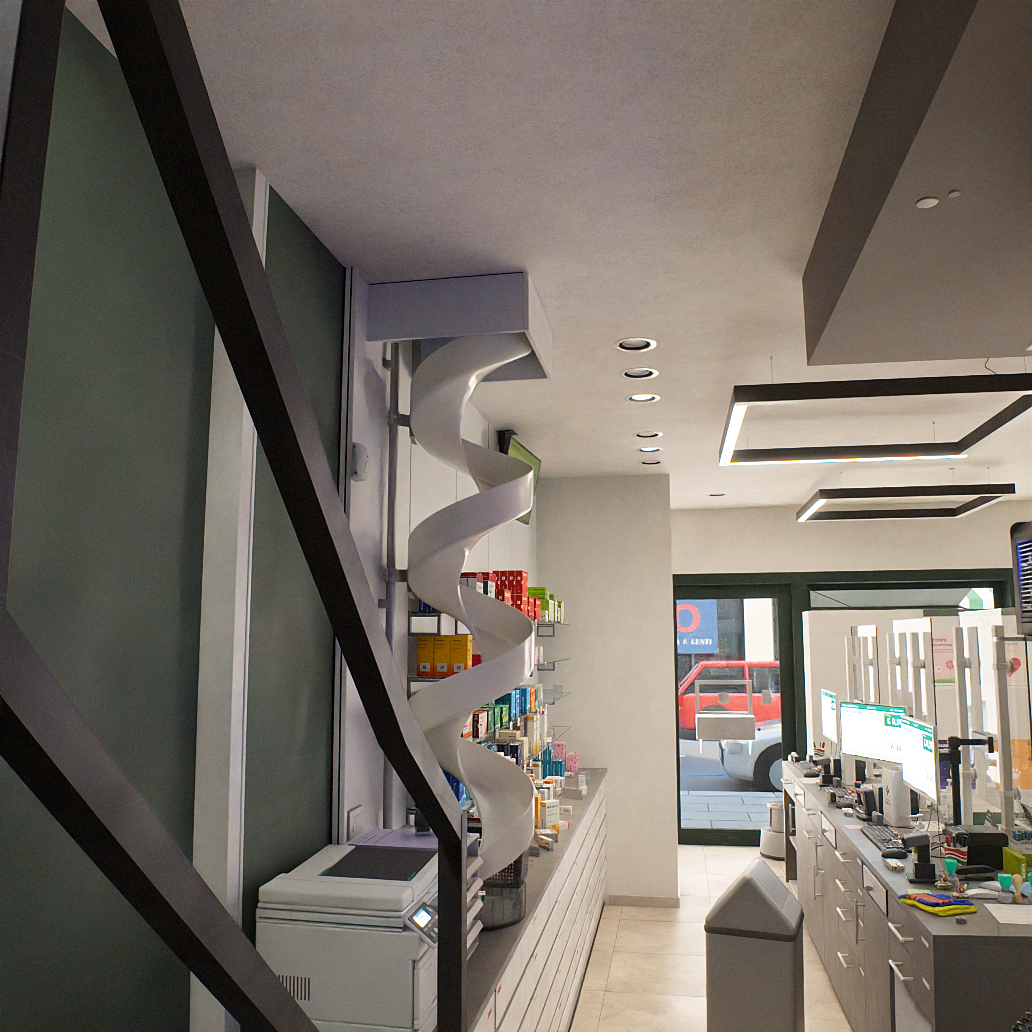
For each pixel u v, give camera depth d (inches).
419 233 98.73
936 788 137.60
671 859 231.12
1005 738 134.73
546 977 125.09
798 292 115.54
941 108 54.91
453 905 47.87
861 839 149.62
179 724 74.59
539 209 93.20
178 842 73.65
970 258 77.33
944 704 276.12
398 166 84.37
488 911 110.14
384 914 73.94
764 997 136.12
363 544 108.82
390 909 73.94
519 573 173.62
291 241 92.37
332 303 103.58
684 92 72.55
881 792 170.08
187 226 23.98
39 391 58.57
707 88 71.95
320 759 96.57
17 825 55.17
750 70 69.47
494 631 123.01
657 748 235.66
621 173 85.77
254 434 82.75
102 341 65.48
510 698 158.76
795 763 237.75
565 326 128.78
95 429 64.50
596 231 98.33
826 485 263.74
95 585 64.06
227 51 66.85
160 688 71.97
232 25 63.87
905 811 159.20
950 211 68.68
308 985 74.27
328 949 74.40
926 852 122.89
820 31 64.58
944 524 296.35
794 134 78.57
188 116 22.08
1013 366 146.23
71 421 61.82
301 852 90.77
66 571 60.92
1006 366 146.29
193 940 21.83
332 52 67.27
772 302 119.12
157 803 70.86
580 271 109.26
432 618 138.97
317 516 30.58
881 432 194.98
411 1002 72.63
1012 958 98.30
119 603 66.87
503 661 107.77
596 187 88.53
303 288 95.29
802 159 82.79
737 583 305.96
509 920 106.54
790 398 139.85
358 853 89.43
